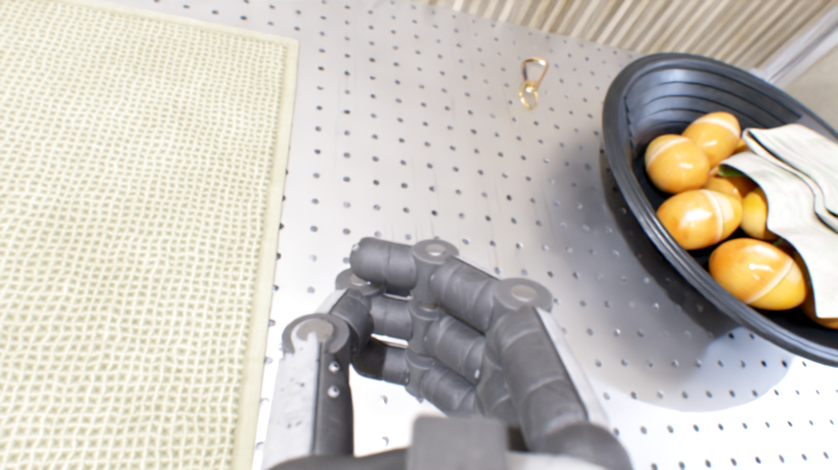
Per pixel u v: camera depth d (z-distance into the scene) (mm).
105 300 291
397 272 154
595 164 494
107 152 341
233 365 294
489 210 421
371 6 519
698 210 418
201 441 269
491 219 417
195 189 346
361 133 423
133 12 413
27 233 298
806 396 419
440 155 437
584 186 472
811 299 388
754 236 429
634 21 592
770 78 667
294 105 417
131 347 283
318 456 93
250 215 348
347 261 363
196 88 392
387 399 315
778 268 379
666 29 606
